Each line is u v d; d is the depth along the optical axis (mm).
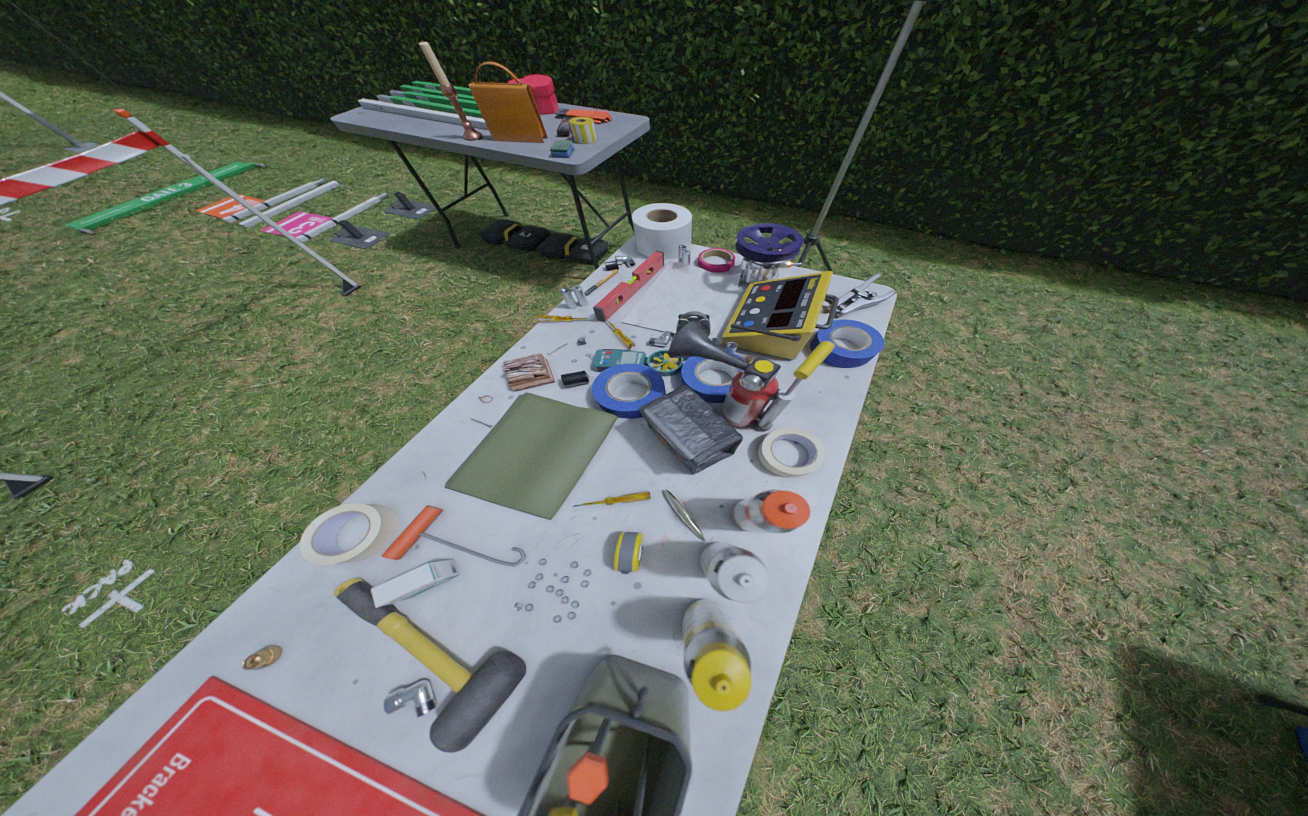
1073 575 1155
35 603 1084
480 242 2139
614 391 704
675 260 941
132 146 1149
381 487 592
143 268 1972
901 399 1533
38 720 937
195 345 1664
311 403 1493
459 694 411
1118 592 1129
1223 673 1017
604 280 880
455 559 531
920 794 878
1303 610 1106
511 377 672
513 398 693
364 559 529
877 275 819
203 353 1626
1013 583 1141
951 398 1539
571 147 1271
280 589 507
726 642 331
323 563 493
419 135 1356
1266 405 1535
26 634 1040
